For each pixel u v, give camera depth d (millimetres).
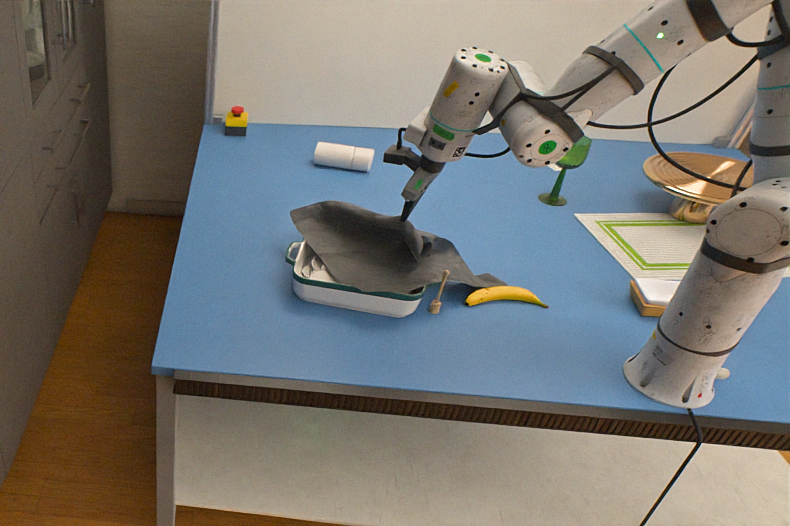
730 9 1095
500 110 1320
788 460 2255
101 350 2709
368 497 1872
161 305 2926
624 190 2061
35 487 2207
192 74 3061
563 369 1477
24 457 2301
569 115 1221
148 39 2995
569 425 1401
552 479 1910
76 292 3004
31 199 2126
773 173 1214
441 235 1883
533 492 1878
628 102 2242
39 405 2484
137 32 2984
